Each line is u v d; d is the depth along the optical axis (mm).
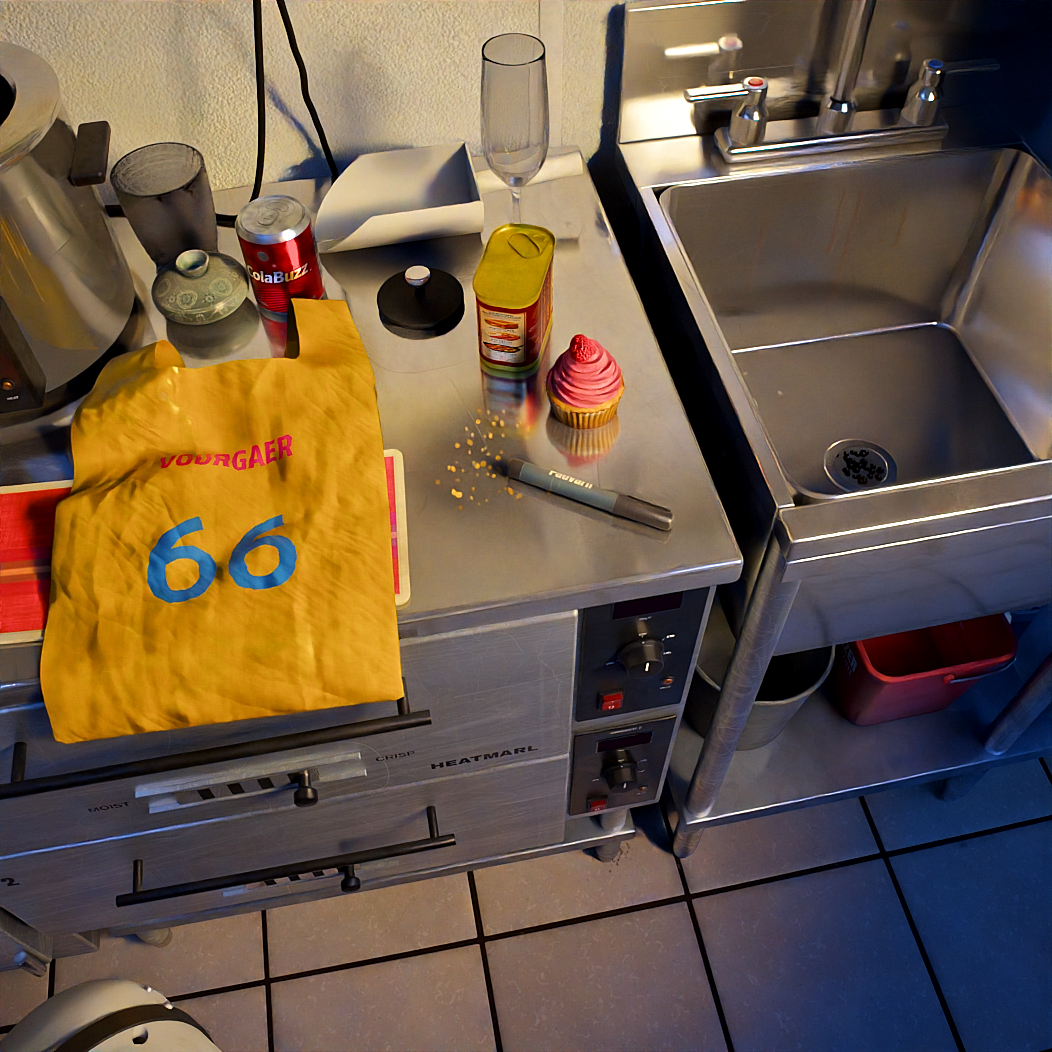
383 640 735
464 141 996
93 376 891
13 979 1412
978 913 1448
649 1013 1378
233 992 1400
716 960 1417
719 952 1424
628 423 848
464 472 819
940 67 1030
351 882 1097
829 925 1443
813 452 1164
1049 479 806
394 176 1008
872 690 1300
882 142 1073
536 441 837
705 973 1408
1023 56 1092
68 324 834
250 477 810
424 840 1007
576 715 985
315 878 1128
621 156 1084
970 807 1543
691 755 1391
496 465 822
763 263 1154
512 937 1442
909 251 1181
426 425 850
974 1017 1364
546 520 788
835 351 1262
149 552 757
